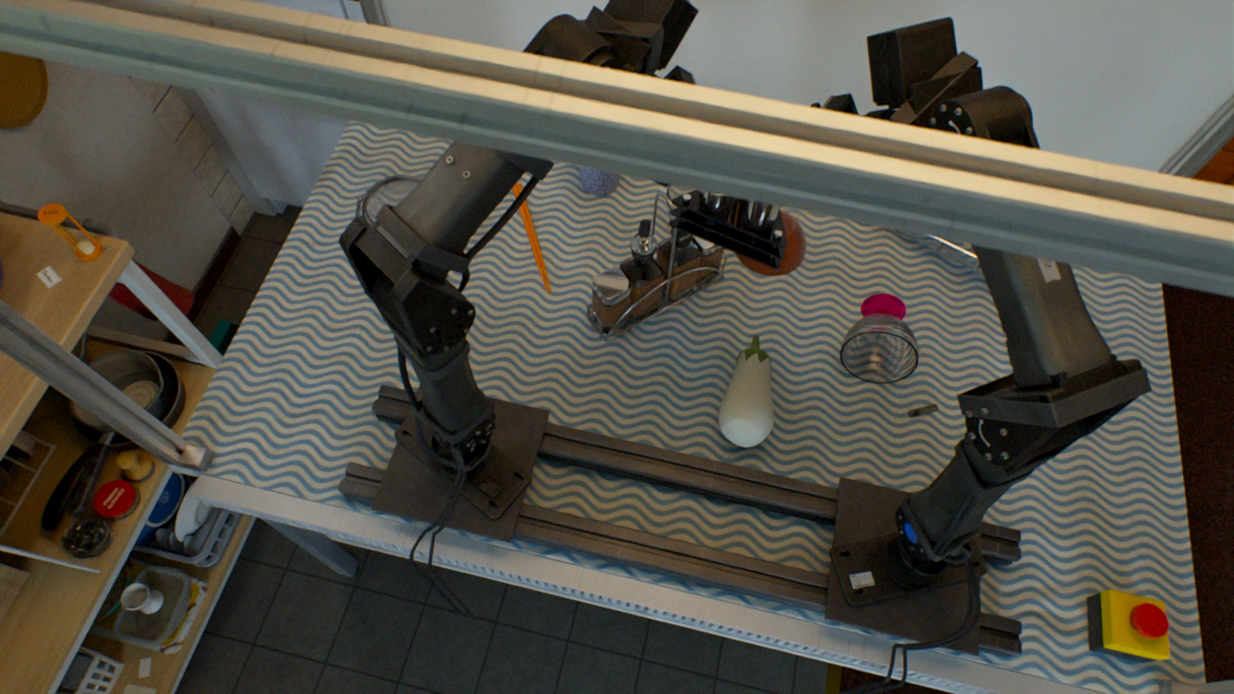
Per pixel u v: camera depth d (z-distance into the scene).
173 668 1.535
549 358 1.168
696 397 1.144
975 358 1.188
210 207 2.029
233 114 1.835
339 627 1.711
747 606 1.014
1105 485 1.098
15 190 1.462
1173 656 0.994
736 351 1.182
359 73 0.314
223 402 1.120
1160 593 1.030
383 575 1.766
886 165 0.298
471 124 0.327
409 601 1.741
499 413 1.074
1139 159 1.269
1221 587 1.806
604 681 1.675
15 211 1.239
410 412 1.071
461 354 0.783
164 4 0.330
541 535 1.003
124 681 1.522
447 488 1.022
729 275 1.246
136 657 1.543
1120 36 1.095
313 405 1.122
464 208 0.631
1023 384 0.631
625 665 1.691
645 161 0.320
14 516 1.308
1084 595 1.026
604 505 1.065
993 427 0.664
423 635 1.708
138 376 1.417
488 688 1.662
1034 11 1.092
